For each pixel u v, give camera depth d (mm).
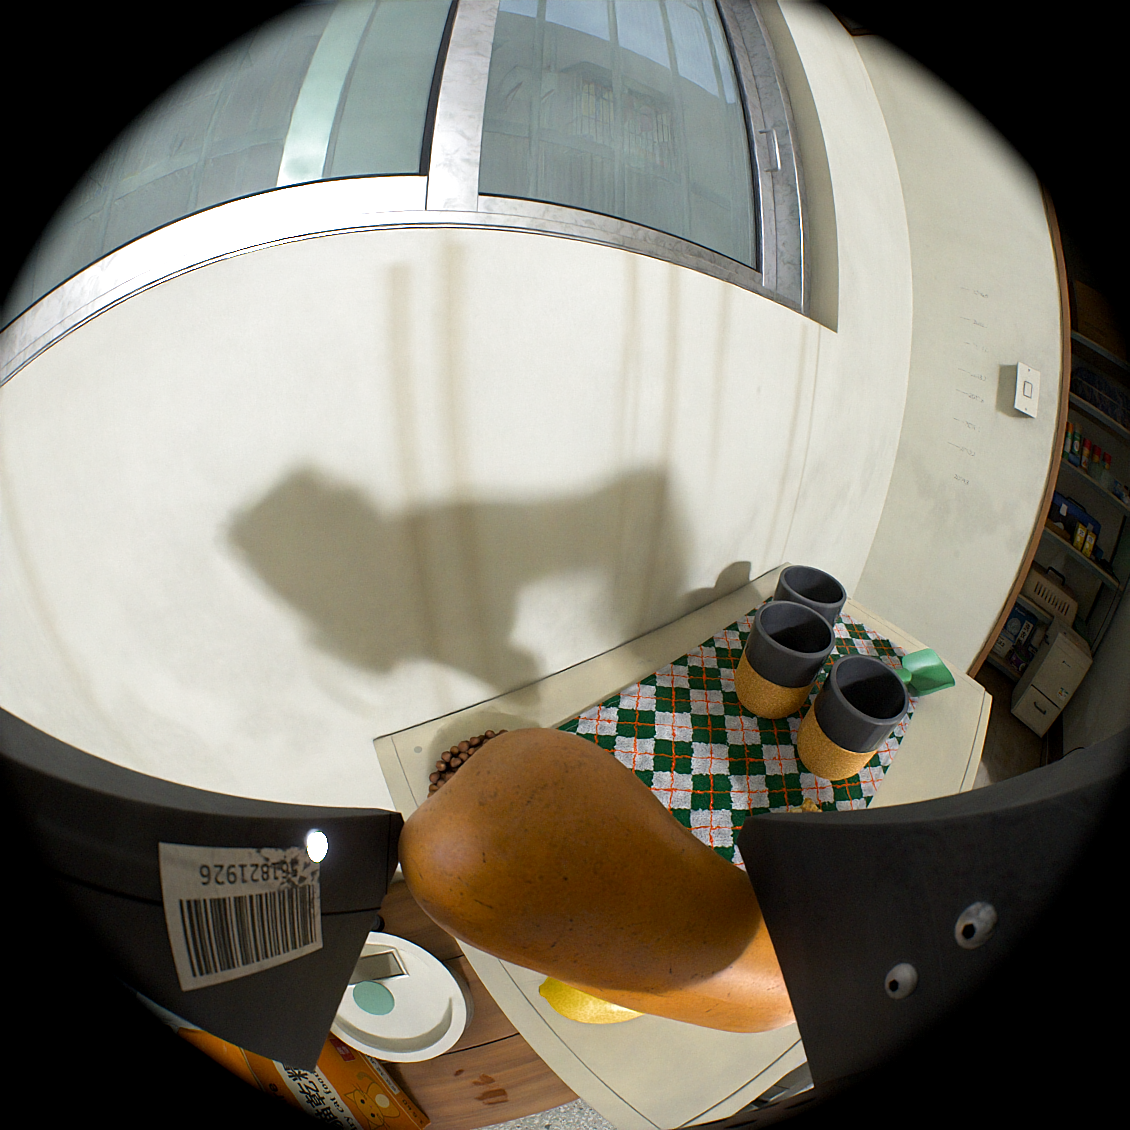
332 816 51
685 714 333
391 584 260
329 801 308
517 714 340
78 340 65
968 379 542
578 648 393
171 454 143
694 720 326
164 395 127
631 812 64
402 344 197
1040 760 554
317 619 239
